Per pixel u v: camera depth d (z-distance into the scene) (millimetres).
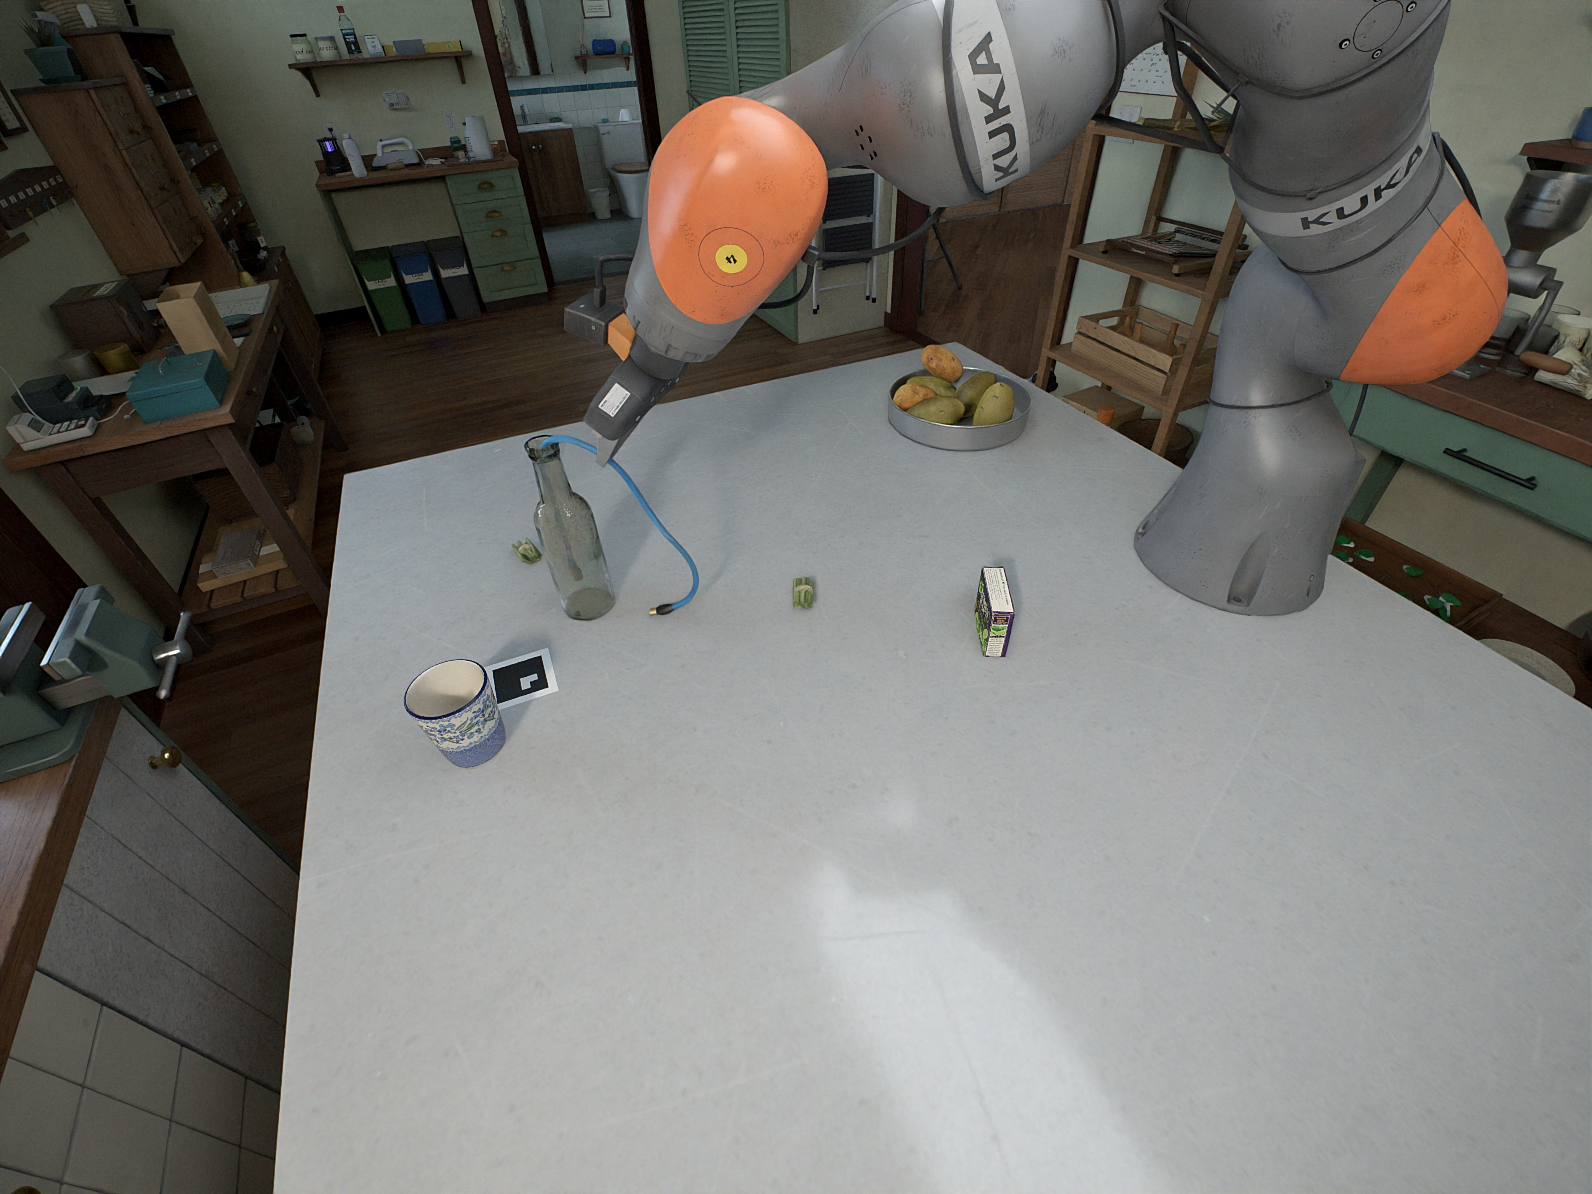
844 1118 471
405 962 559
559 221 6690
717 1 3563
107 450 1707
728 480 1130
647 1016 525
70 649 704
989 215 6513
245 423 2011
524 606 901
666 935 572
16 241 1869
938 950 557
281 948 1098
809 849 628
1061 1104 473
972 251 5532
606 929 577
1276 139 452
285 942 1116
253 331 2278
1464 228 557
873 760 701
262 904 1089
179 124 3363
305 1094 487
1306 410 762
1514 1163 433
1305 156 461
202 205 2903
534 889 605
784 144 449
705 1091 486
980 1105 475
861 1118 471
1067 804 656
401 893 604
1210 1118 463
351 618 892
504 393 3637
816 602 891
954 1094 480
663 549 989
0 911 611
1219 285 1898
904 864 615
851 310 4078
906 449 1194
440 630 870
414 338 4348
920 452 1184
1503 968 526
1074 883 596
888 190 3742
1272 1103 467
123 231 2501
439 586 938
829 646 829
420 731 745
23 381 1816
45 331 1985
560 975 549
